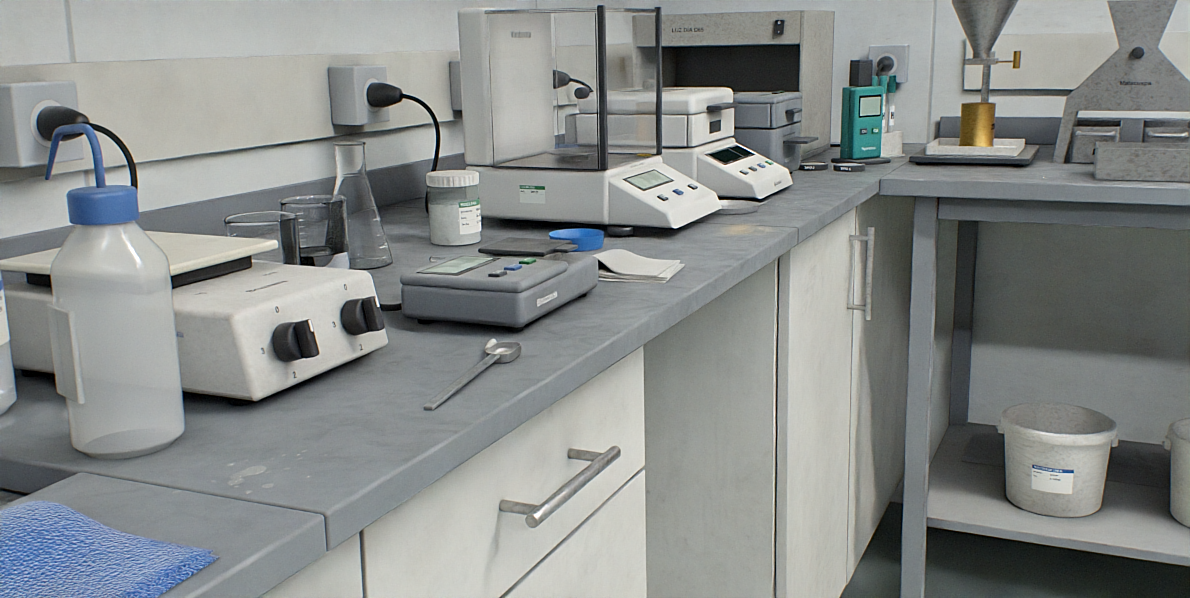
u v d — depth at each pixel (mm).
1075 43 2560
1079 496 2251
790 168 2157
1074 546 2173
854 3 2746
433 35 2009
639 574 1255
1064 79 2583
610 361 1038
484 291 1062
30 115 1220
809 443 1937
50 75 1295
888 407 2603
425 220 1732
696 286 1250
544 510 931
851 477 2277
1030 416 2407
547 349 1010
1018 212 2058
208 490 712
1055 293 2696
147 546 626
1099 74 2208
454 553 890
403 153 1950
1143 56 2171
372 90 1737
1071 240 2659
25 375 959
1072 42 2562
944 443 2673
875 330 2399
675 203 1582
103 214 745
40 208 1313
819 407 1986
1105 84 2207
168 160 1480
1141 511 2289
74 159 1275
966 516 2277
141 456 772
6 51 1258
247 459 762
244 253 981
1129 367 2664
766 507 1830
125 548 621
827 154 2532
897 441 2745
